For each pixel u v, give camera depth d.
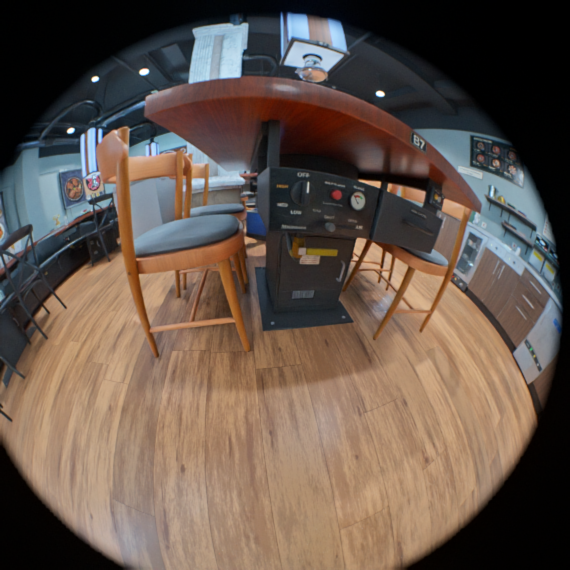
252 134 0.227
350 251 0.632
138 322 0.750
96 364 0.514
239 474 0.311
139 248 0.350
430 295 1.021
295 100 0.091
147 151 2.106
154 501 0.180
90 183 1.762
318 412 0.464
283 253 0.617
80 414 0.307
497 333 0.572
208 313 0.820
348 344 0.678
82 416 0.306
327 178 0.213
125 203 0.234
